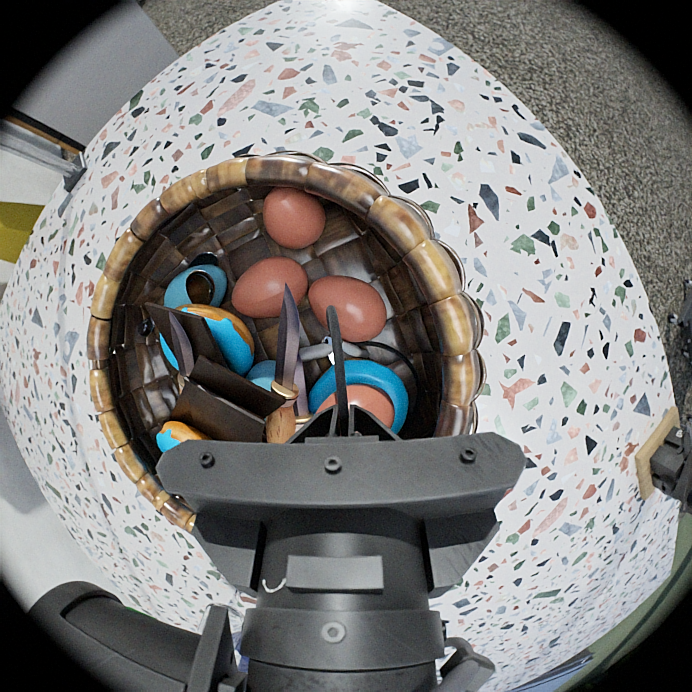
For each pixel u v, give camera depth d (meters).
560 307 0.294
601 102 0.969
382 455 0.078
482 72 0.263
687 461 0.210
